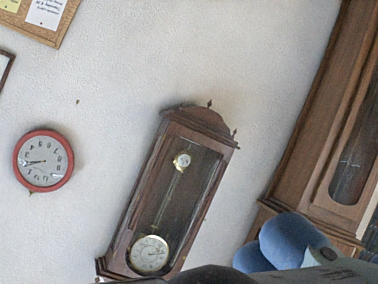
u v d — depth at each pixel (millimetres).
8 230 1532
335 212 1649
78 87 1536
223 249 1815
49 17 1452
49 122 1524
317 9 1777
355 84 1610
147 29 1578
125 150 1625
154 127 1645
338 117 1607
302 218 104
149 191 1526
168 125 1524
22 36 1445
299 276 57
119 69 1571
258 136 1781
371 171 1673
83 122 1562
